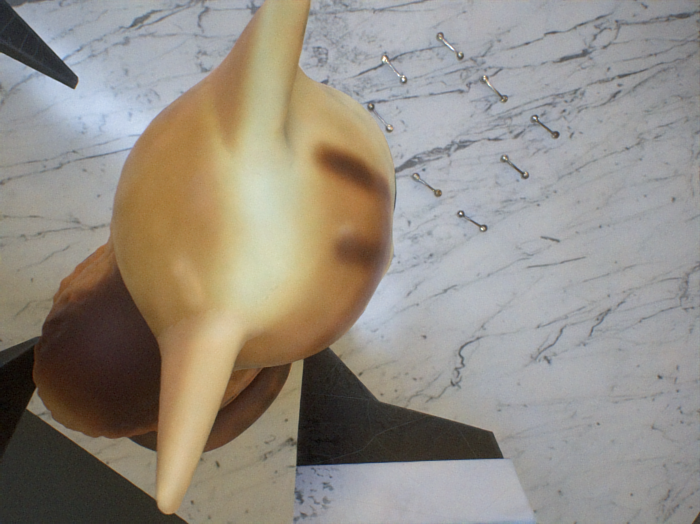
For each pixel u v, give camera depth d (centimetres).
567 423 29.6
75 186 26.8
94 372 10.0
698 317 30.8
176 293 5.8
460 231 29.2
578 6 30.4
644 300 30.4
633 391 30.2
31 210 26.5
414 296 28.8
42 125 26.7
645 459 30.1
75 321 10.2
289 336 6.2
